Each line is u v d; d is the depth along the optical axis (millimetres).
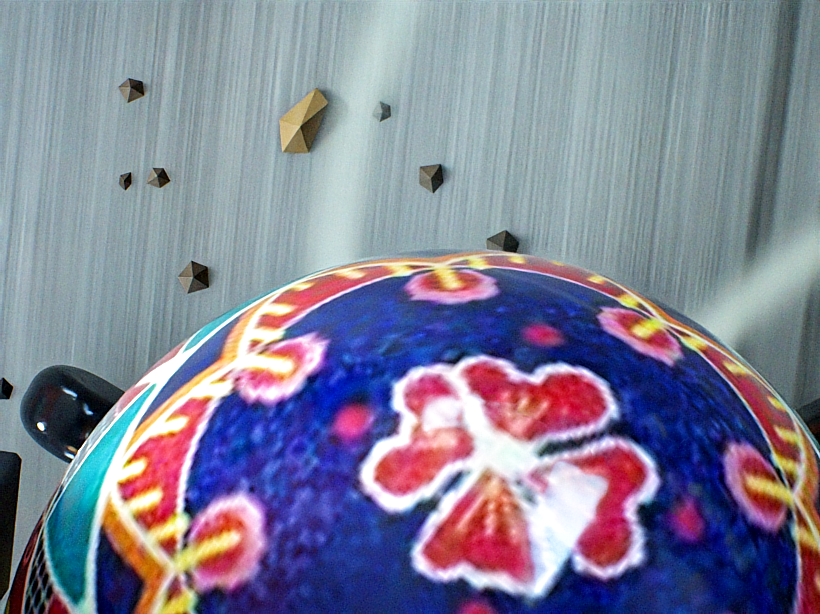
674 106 145
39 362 149
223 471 88
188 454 89
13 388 150
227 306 148
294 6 146
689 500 86
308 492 85
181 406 92
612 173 145
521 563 83
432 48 145
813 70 144
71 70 147
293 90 146
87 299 149
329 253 147
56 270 149
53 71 147
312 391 88
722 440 89
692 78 144
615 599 83
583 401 87
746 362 99
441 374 87
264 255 147
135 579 88
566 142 145
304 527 84
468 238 146
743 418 92
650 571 84
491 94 145
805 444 95
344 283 95
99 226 148
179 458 90
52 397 139
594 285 96
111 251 148
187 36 146
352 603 83
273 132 147
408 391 87
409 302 92
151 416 94
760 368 146
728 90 144
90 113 147
